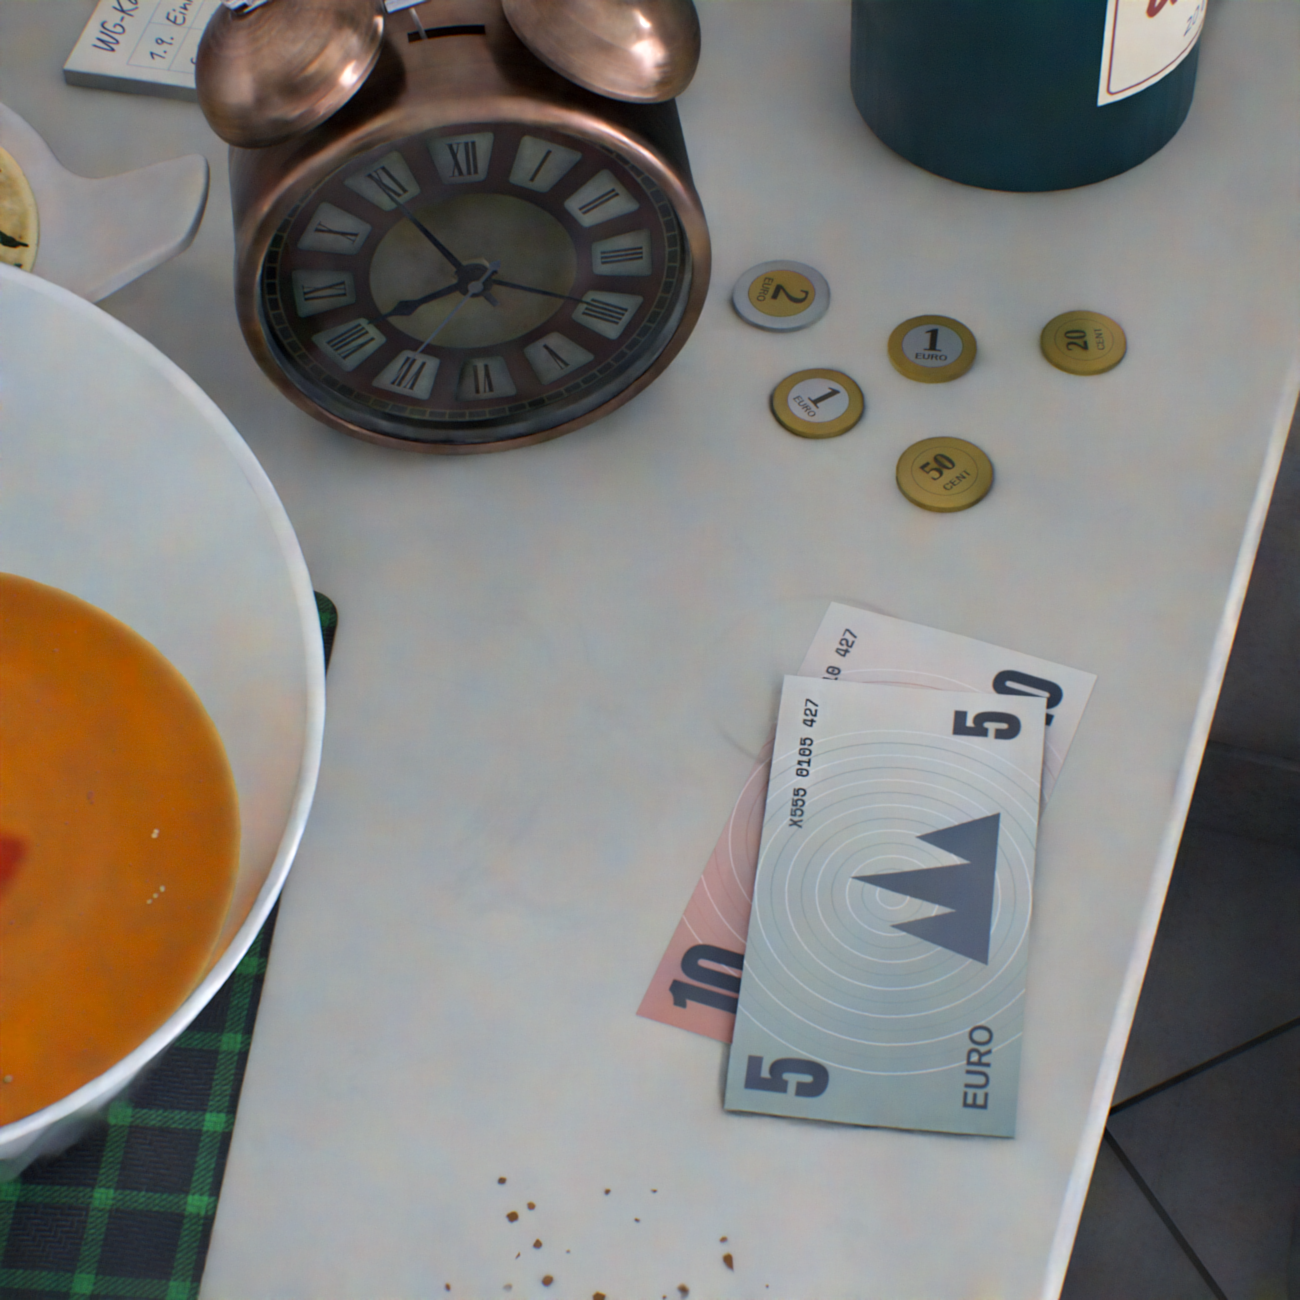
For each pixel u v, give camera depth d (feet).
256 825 2.200
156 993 2.150
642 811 2.415
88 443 2.342
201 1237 2.185
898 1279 2.155
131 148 2.917
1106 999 2.293
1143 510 2.594
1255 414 2.658
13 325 2.333
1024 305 2.750
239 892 2.181
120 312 2.780
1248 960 5.253
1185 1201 4.970
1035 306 2.749
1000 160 2.807
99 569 2.362
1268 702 5.168
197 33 2.989
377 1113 2.252
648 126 2.456
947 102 2.780
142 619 2.348
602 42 2.371
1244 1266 4.894
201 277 2.805
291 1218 2.200
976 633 2.516
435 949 2.340
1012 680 2.482
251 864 2.177
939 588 2.547
